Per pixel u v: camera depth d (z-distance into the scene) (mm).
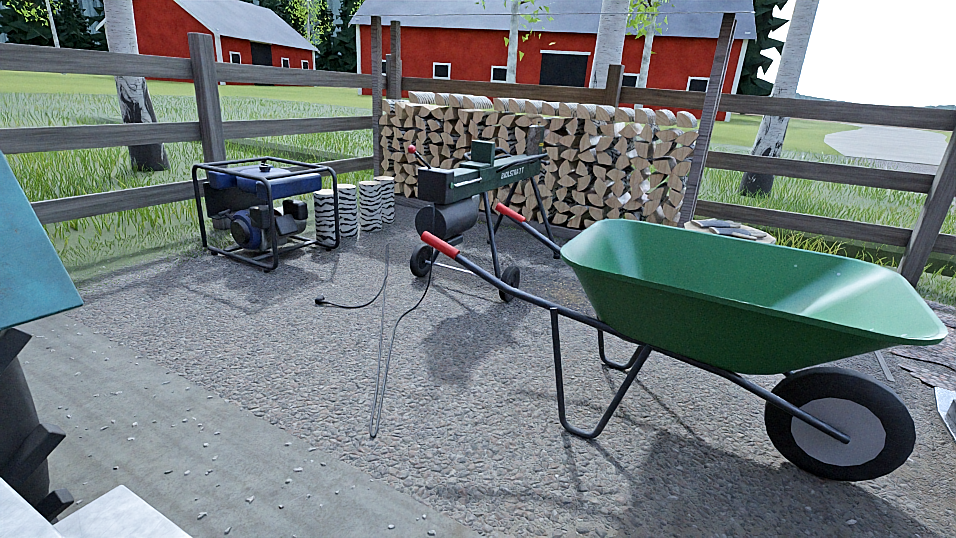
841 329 1004
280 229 2591
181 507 1153
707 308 1150
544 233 3511
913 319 1101
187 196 2993
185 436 1375
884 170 2912
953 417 1646
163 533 709
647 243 1699
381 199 3432
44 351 1730
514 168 2629
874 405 1243
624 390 1378
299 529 1117
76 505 1141
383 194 3419
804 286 1487
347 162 4140
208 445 1348
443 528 1143
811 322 1027
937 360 2061
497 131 3534
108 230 2989
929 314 1087
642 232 1710
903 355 2088
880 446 1263
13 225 671
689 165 2912
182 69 2803
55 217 2429
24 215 684
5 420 727
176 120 8633
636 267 1701
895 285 1287
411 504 1202
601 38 4865
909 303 1170
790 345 1105
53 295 678
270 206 2369
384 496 1220
